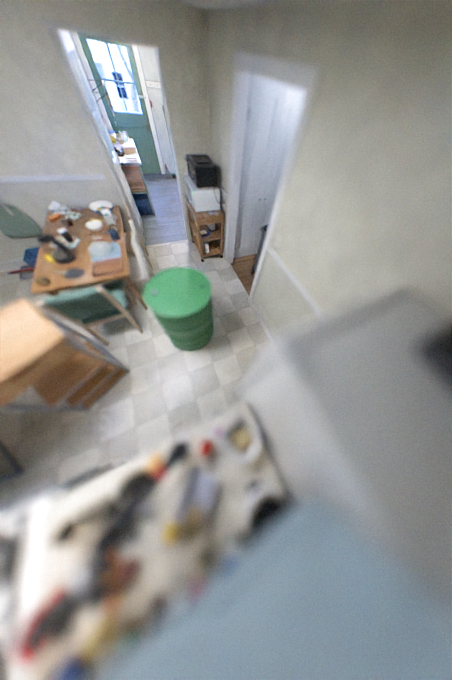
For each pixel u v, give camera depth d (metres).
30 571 0.658
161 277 1.546
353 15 0.664
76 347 1.165
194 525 0.663
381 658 0.203
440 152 0.573
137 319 2.221
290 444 0.614
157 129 3.888
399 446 0.381
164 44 1.521
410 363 0.503
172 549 0.713
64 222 1.905
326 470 0.426
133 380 1.829
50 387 1.315
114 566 0.623
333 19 0.722
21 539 0.679
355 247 0.920
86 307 1.465
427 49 0.537
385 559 0.280
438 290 0.677
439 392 0.464
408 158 0.644
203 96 1.862
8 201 1.880
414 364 0.503
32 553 0.680
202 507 0.744
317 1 0.753
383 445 0.378
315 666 0.220
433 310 0.643
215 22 1.406
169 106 1.818
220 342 2.195
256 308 2.400
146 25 1.420
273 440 0.820
